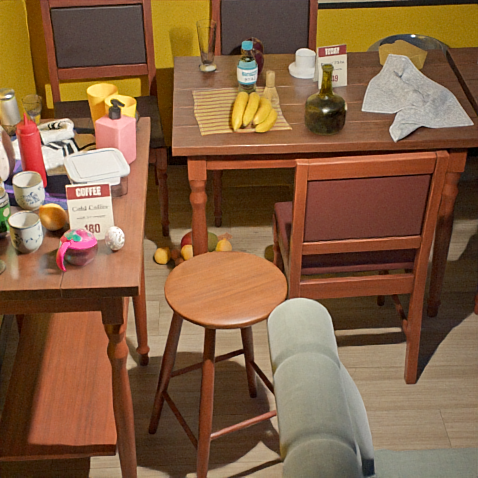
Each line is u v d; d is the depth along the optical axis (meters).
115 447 2.548
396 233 2.840
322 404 1.830
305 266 2.946
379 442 2.958
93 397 2.702
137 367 3.245
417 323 3.047
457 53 3.495
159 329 3.408
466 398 3.115
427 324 3.421
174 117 3.110
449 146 2.986
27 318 2.994
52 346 2.883
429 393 3.133
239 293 2.538
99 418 2.635
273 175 4.285
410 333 3.065
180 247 3.827
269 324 2.099
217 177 3.805
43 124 2.709
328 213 2.762
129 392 2.405
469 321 3.434
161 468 2.879
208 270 2.623
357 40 4.062
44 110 4.189
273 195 4.146
